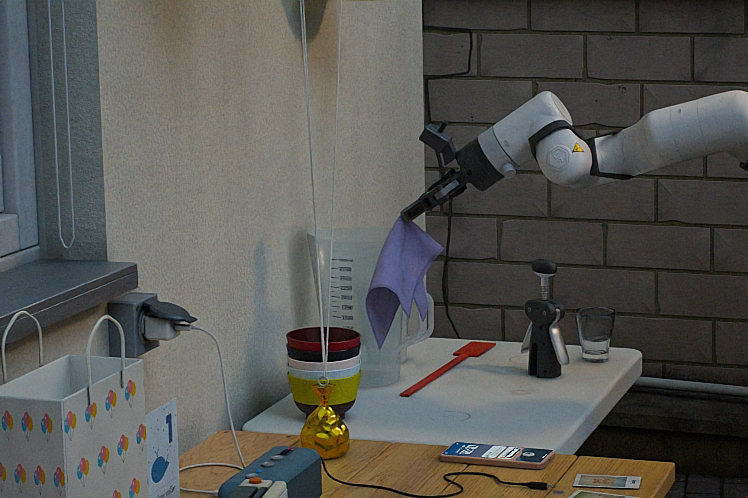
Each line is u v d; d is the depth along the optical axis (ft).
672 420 16.851
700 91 17.366
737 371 17.692
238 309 9.725
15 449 6.823
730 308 17.613
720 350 17.710
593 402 9.927
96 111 8.215
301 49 10.428
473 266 18.356
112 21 8.279
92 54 8.175
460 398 10.055
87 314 8.159
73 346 8.049
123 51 8.390
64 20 8.191
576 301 18.082
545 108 9.428
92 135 8.240
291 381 9.601
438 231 18.411
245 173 9.747
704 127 9.107
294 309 10.472
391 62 11.898
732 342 17.661
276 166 10.145
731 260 17.535
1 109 8.173
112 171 8.332
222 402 9.574
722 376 17.746
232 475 8.522
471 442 9.212
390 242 9.753
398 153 12.097
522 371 10.620
